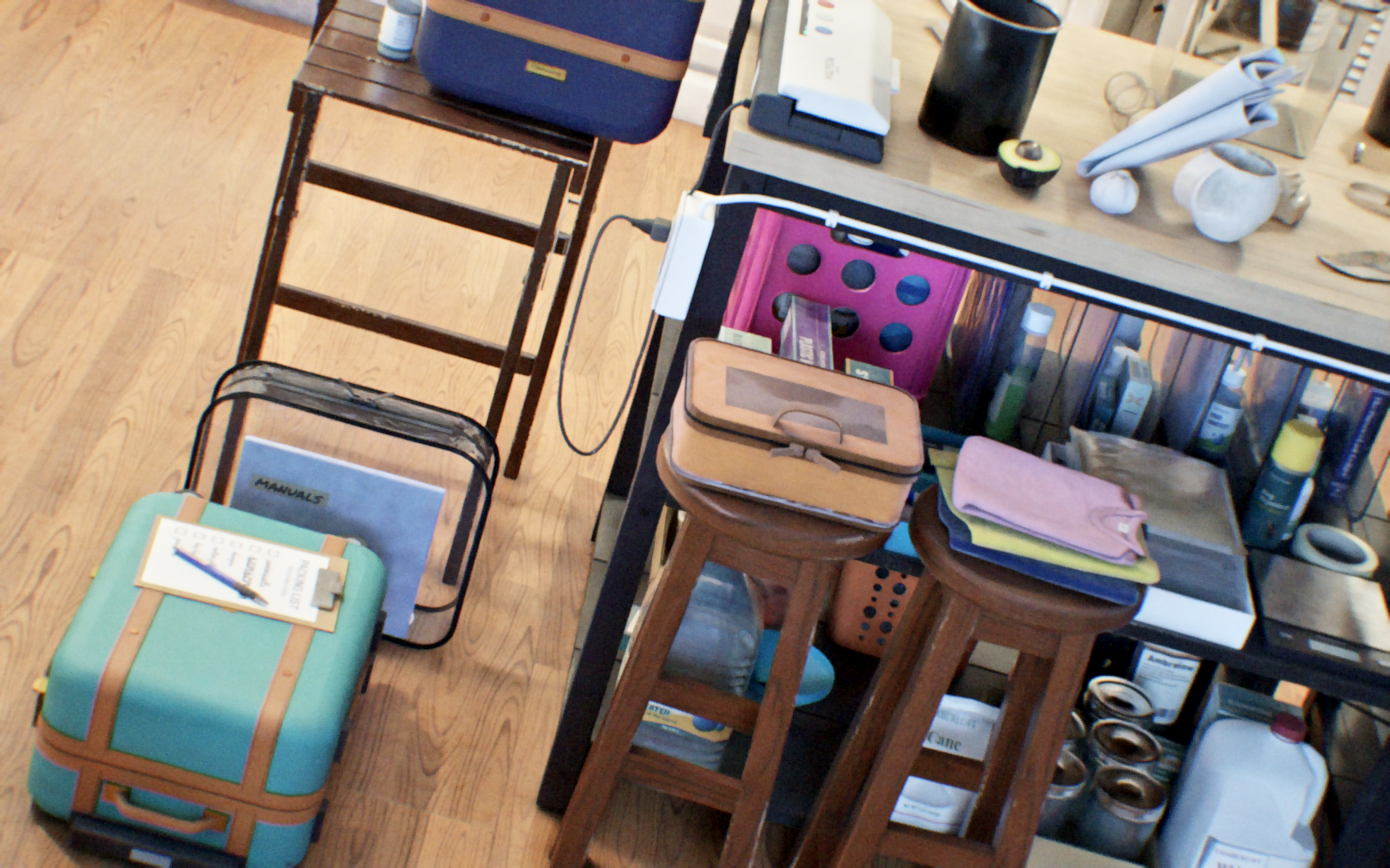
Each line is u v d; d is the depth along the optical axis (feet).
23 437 12.553
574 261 12.948
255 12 17.594
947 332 11.519
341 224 15.314
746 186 9.962
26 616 11.387
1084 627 9.532
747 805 10.008
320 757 10.137
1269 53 10.141
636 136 11.792
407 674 11.772
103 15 16.898
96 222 14.543
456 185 16.169
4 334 13.294
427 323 14.580
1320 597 11.099
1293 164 11.161
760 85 9.876
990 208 9.904
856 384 9.886
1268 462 11.281
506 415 13.956
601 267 15.748
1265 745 11.101
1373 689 10.707
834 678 11.589
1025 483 9.820
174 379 13.366
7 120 15.295
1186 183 10.041
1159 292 10.061
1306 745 11.164
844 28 10.429
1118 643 12.409
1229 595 11.014
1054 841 11.104
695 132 17.872
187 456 12.795
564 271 12.972
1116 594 9.538
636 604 12.170
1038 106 10.927
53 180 14.824
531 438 13.823
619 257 15.929
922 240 10.022
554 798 11.175
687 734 11.033
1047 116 10.856
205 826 10.159
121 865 10.220
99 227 14.504
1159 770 11.972
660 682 10.500
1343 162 11.351
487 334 14.659
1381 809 10.917
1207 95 9.988
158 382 13.300
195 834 10.252
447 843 10.857
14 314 13.484
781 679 9.808
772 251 11.326
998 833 10.119
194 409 13.175
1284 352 10.128
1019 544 9.513
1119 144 10.242
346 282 14.731
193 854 10.206
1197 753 11.351
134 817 10.116
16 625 11.315
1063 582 9.551
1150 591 10.606
